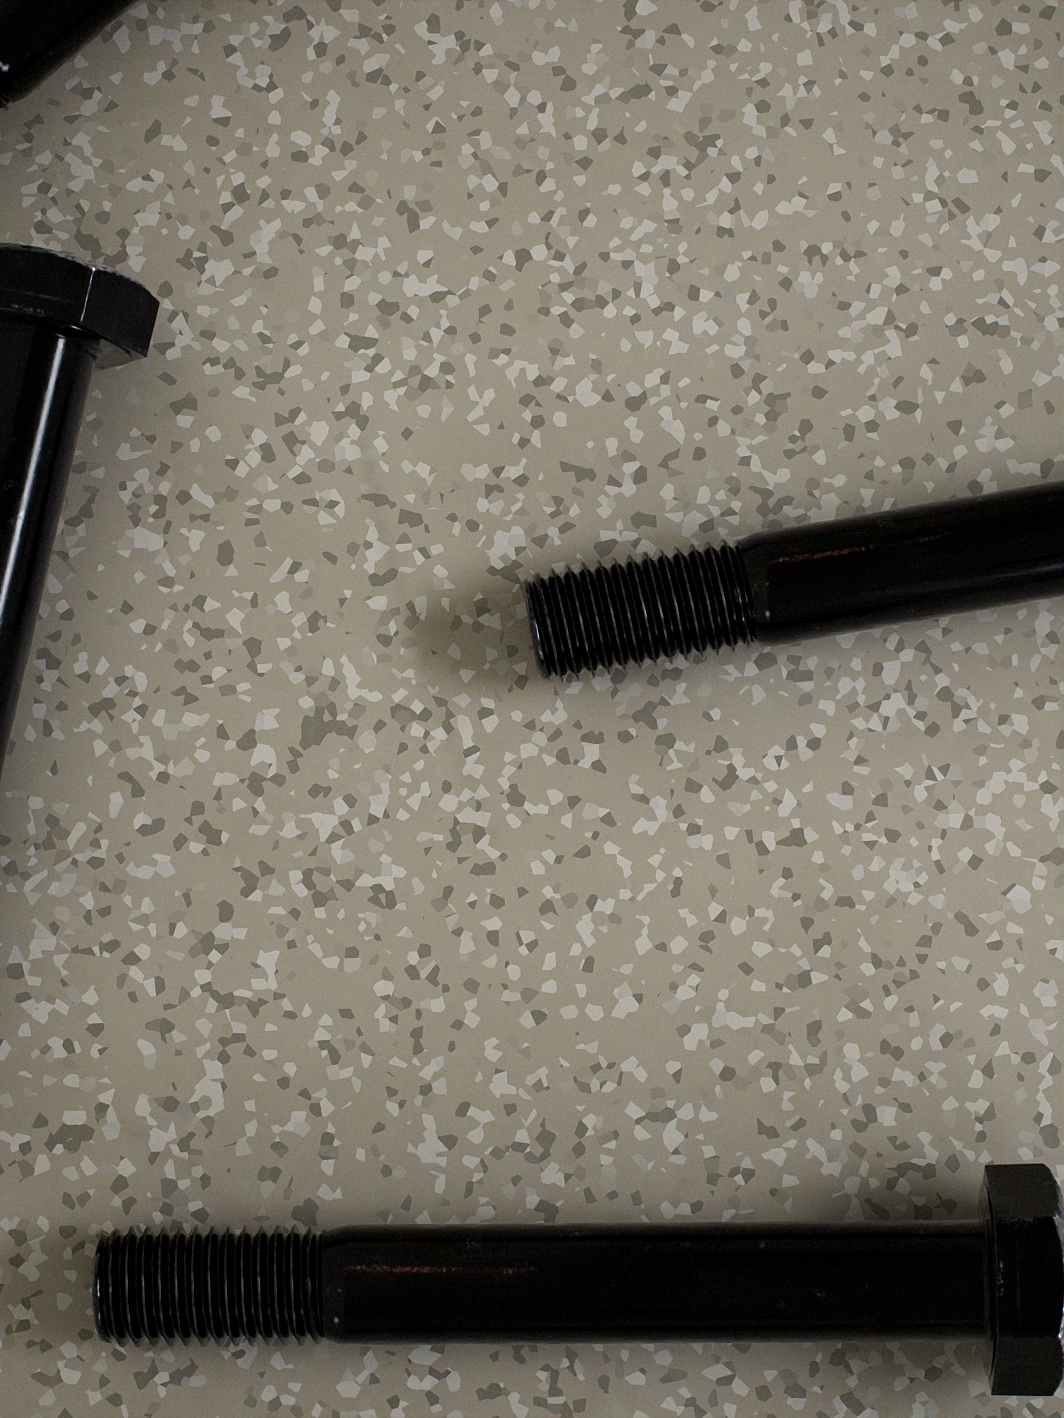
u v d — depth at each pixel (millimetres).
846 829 566
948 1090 558
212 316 580
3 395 553
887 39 590
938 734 569
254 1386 549
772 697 569
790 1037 559
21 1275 552
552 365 579
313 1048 558
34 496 553
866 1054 559
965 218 584
